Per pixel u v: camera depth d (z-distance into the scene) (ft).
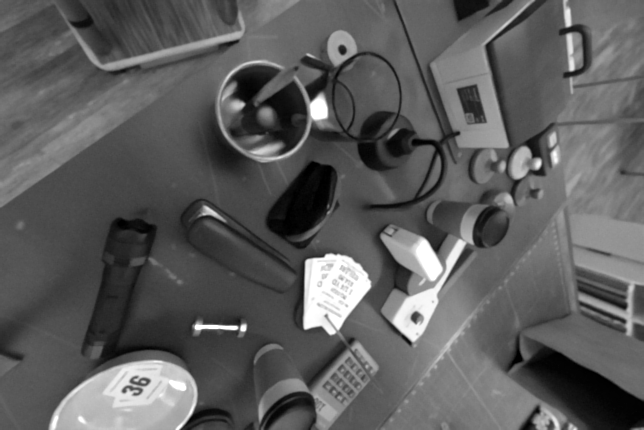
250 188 0.966
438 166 1.385
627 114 9.342
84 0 2.384
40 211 0.722
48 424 0.857
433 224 1.393
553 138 1.642
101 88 2.922
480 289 1.889
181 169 0.851
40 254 0.744
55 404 0.852
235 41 3.210
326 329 1.205
